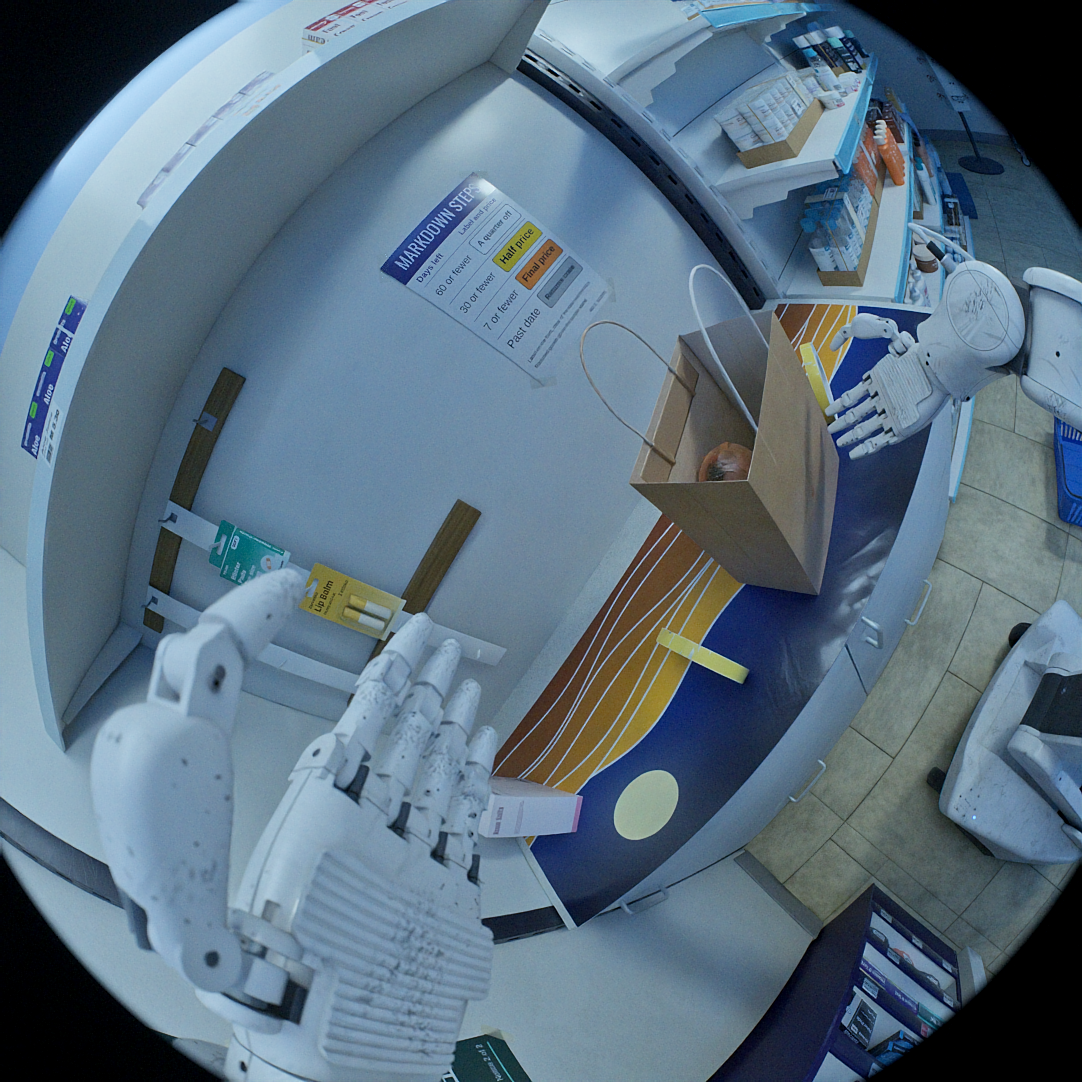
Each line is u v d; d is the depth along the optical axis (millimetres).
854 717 884
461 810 128
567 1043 209
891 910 404
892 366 243
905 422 250
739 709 430
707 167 478
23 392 153
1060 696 176
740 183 456
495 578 651
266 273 333
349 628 565
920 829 531
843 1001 149
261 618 62
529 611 707
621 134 403
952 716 622
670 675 529
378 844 77
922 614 826
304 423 438
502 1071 143
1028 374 94
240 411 389
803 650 400
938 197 502
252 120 98
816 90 280
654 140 434
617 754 530
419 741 125
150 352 216
